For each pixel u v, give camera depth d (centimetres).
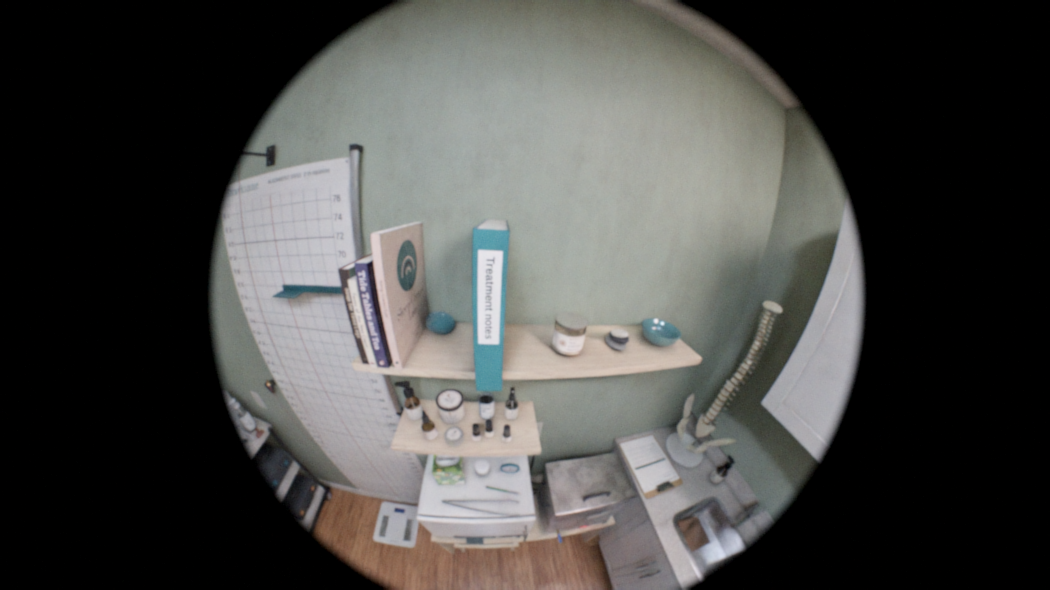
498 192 50.3
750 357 67.6
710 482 71.6
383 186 44.9
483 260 30.1
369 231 48.4
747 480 59.9
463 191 49.0
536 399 79.6
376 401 69.2
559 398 81.2
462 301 60.0
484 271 30.7
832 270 28.5
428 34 30.7
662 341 55.8
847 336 24.3
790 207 55.6
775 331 64.5
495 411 72.7
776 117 46.5
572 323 50.6
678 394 95.7
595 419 91.0
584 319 53.1
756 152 52.4
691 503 64.1
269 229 39.9
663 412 100.0
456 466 67.5
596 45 37.0
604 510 67.4
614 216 56.6
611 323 70.4
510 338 57.5
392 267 36.3
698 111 46.1
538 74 39.6
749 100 44.1
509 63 37.6
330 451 80.8
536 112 43.7
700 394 100.9
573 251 59.0
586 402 84.7
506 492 70.2
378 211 47.0
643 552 60.1
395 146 41.7
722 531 51.9
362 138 38.9
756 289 74.7
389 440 79.4
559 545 99.8
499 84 39.7
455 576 73.2
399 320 40.2
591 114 45.2
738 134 49.5
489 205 51.3
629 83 42.1
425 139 42.4
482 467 74.1
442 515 57.4
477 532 64.0
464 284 58.2
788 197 55.6
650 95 43.8
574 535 106.5
